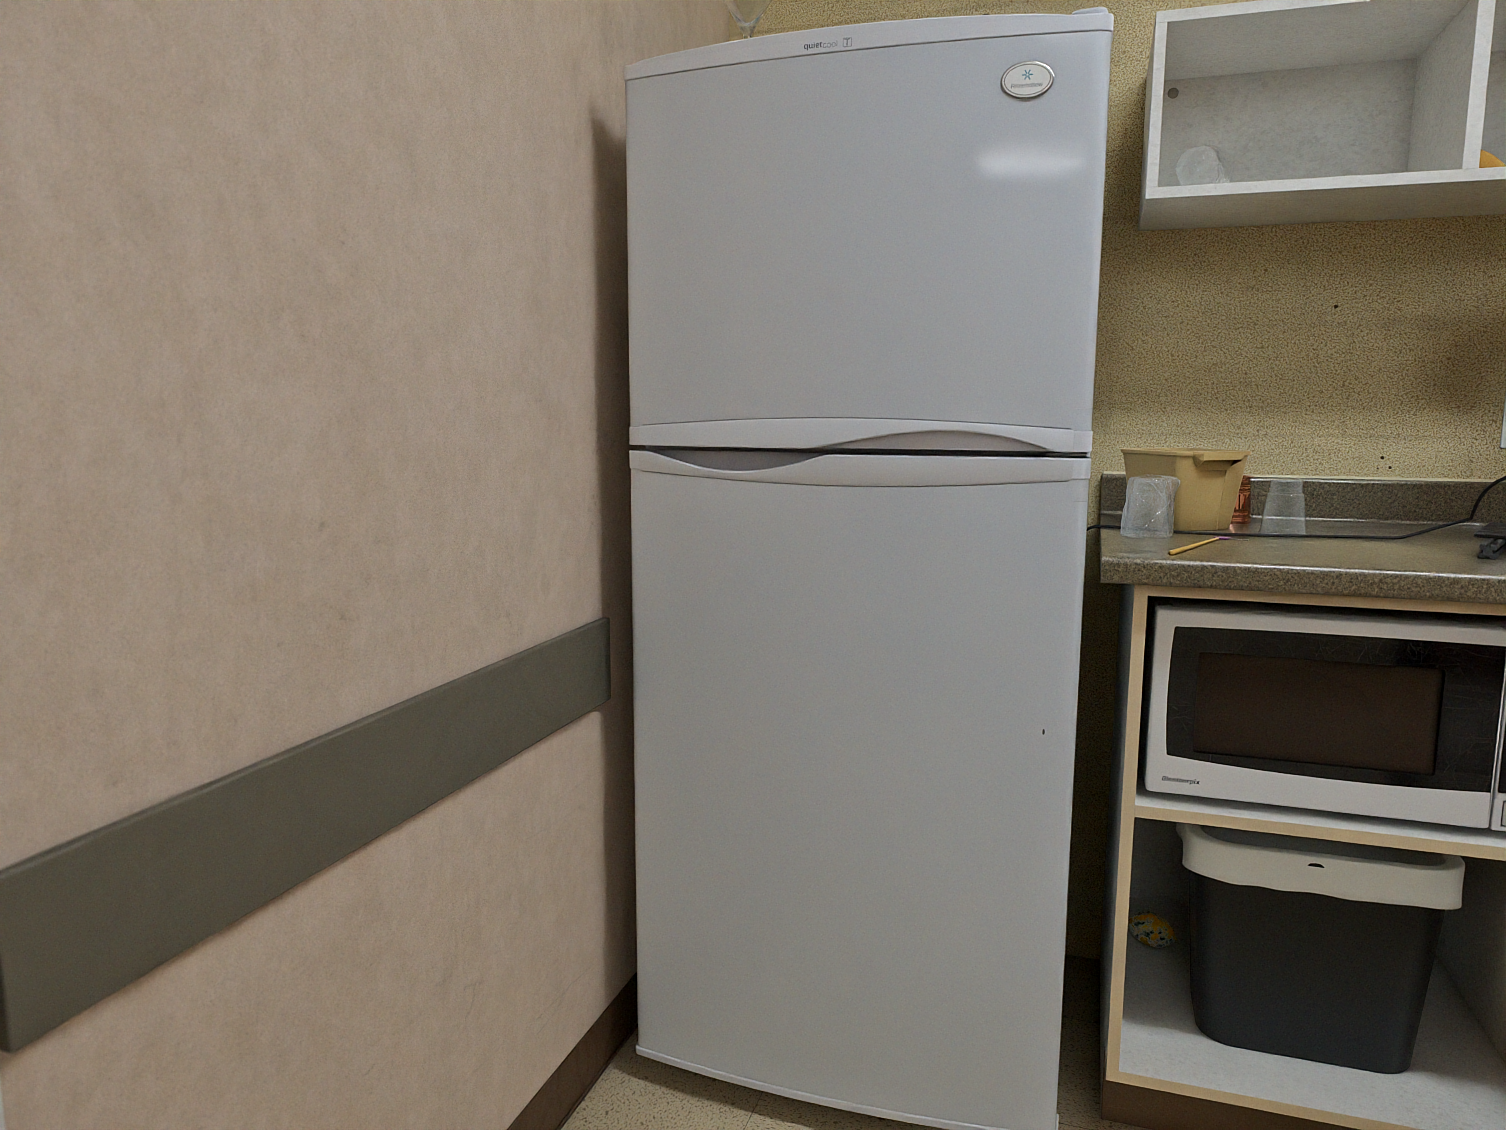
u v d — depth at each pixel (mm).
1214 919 1561
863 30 1366
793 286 1446
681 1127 1626
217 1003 962
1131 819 1472
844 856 1537
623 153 1678
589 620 1645
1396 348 1816
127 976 851
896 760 1493
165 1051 909
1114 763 1860
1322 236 1829
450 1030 1329
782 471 1485
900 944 1530
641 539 1595
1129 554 1429
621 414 1719
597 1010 1744
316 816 1054
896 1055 1557
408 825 1224
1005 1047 1515
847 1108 1589
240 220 943
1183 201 1646
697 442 1529
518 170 1382
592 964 1717
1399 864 1455
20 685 769
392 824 1172
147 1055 891
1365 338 1829
